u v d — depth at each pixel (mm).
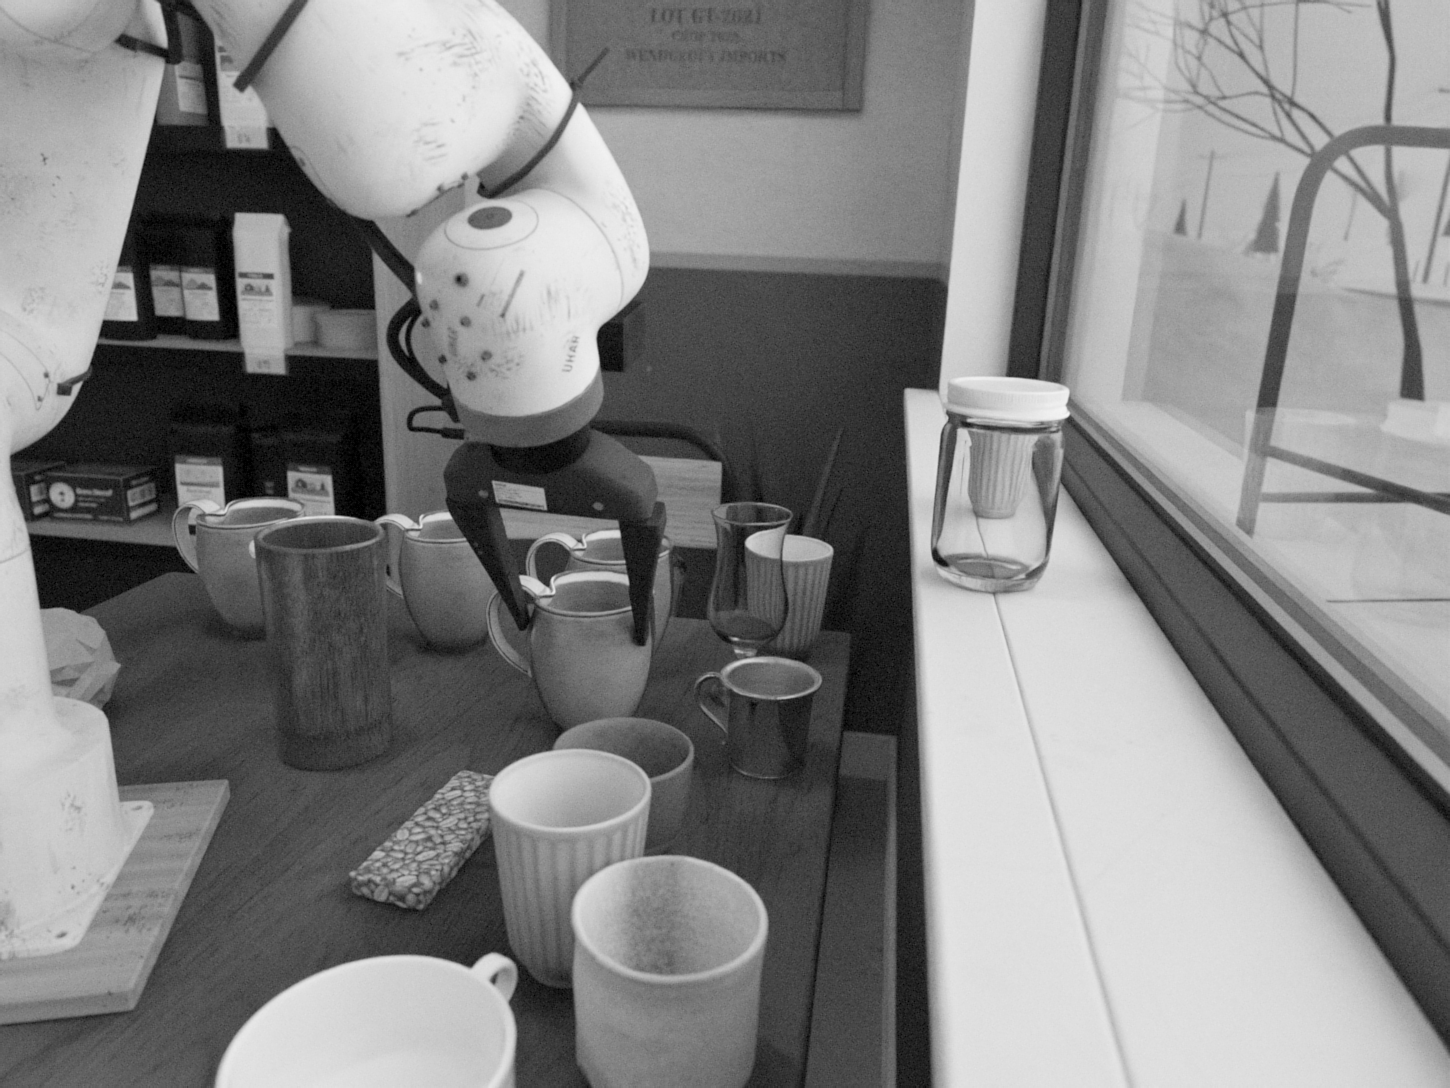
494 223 474
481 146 482
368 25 434
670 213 1961
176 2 483
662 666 862
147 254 1891
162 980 488
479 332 478
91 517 2027
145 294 1890
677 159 1933
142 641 874
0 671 482
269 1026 408
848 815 2056
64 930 491
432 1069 434
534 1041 459
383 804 642
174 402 1968
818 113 1874
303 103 438
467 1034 438
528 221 480
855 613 2115
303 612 647
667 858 460
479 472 584
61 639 698
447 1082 427
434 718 757
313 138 445
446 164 468
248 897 550
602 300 513
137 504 2050
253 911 539
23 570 492
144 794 618
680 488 1419
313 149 449
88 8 436
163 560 1926
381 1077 429
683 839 617
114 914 511
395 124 443
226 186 2071
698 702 714
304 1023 424
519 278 467
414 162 454
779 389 2017
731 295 1984
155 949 497
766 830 629
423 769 685
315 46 429
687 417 2061
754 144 1905
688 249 1974
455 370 506
